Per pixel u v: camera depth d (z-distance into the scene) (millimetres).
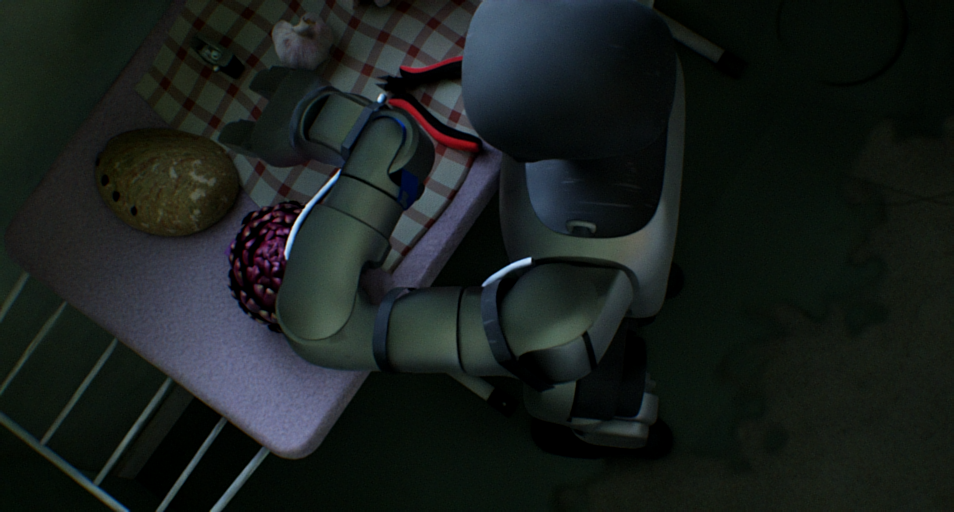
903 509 2109
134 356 2020
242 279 1303
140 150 1389
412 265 1368
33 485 1775
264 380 1361
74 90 1503
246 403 1358
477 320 1095
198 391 1368
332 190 1160
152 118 1433
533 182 1113
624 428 1794
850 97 2252
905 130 2230
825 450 2141
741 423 2164
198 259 1395
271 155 1256
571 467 2180
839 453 2137
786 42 2284
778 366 2176
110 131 1435
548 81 927
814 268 2201
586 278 1094
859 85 2254
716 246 2227
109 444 2125
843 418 2148
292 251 1142
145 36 1560
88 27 1458
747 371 2179
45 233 1420
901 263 2187
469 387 2207
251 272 1303
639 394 1502
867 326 2173
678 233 2238
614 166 1077
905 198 2208
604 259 1097
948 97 2233
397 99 1390
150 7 1535
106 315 1394
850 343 2170
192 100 1431
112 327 1392
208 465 2249
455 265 2271
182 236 1402
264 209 1325
